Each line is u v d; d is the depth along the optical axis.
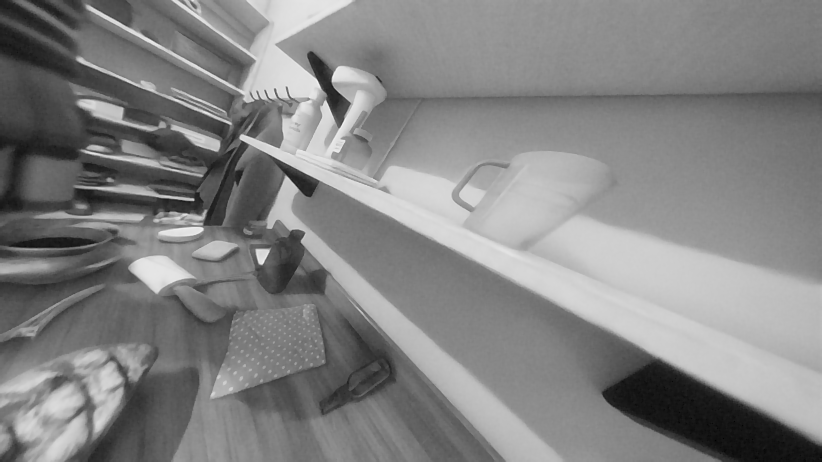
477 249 0.114
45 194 0.095
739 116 0.179
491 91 0.303
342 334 0.389
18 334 0.214
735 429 0.120
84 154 1.224
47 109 0.082
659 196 0.201
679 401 0.151
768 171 0.167
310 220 0.609
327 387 0.285
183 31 1.175
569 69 0.220
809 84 0.155
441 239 0.129
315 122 0.460
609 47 0.184
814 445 0.098
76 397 0.145
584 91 0.239
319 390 0.278
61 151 0.091
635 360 0.196
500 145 0.301
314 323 0.379
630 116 0.221
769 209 0.164
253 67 1.256
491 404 0.262
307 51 0.400
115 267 0.339
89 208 1.189
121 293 0.301
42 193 0.094
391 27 0.259
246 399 0.238
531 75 0.247
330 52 0.371
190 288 0.328
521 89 0.276
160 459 0.175
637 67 0.191
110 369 0.167
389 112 0.461
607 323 0.080
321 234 0.562
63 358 0.167
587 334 0.218
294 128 0.447
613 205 0.220
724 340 0.092
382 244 0.418
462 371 0.289
